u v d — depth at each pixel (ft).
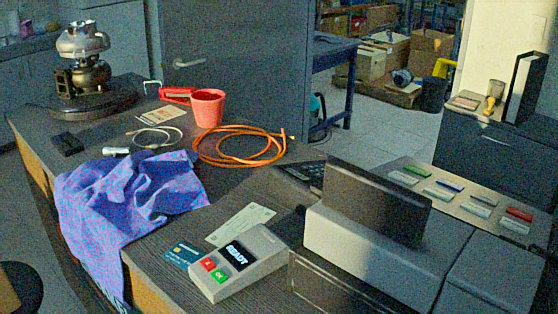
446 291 1.493
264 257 2.214
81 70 4.145
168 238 2.550
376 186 1.674
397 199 1.617
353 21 21.282
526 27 4.999
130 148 3.605
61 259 5.189
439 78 12.741
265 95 7.678
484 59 5.650
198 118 3.932
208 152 3.557
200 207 2.853
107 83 4.715
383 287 1.737
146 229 2.576
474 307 1.416
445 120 5.528
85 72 4.159
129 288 2.842
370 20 16.284
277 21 7.160
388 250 1.662
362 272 1.799
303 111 8.982
